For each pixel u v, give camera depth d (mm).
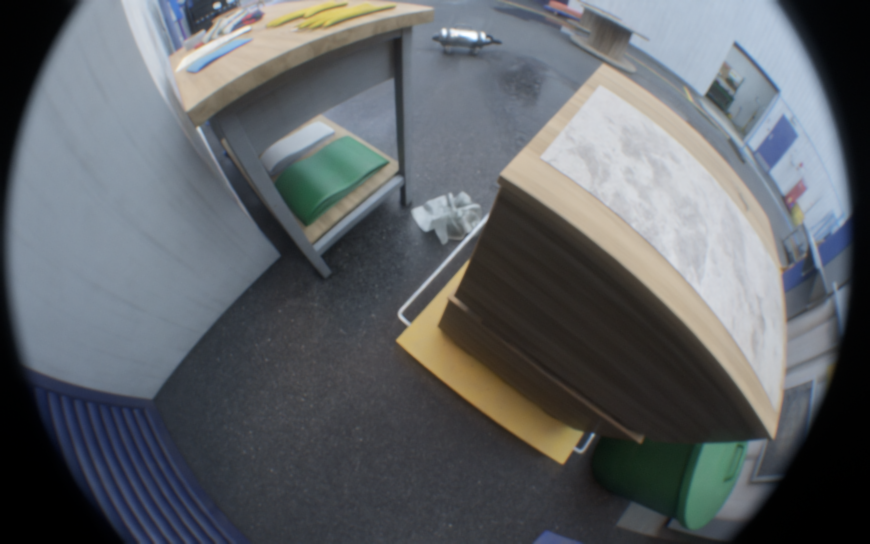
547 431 664
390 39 529
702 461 218
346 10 454
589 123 260
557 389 470
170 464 441
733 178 286
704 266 170
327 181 953
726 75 3679
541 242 228
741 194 261
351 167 1002
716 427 146
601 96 312
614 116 283
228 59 355
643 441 490
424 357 789
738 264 174
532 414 697
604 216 190
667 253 175
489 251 300
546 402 602
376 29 436
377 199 997
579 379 367
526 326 368
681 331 154
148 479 258
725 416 127
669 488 258
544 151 223
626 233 183
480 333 551
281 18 461
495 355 596
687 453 284
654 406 247
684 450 303
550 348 363
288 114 497
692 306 150
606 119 273
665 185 222
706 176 255
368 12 440
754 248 193
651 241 180
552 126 246
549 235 214
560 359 365
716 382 132
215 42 491
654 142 268
